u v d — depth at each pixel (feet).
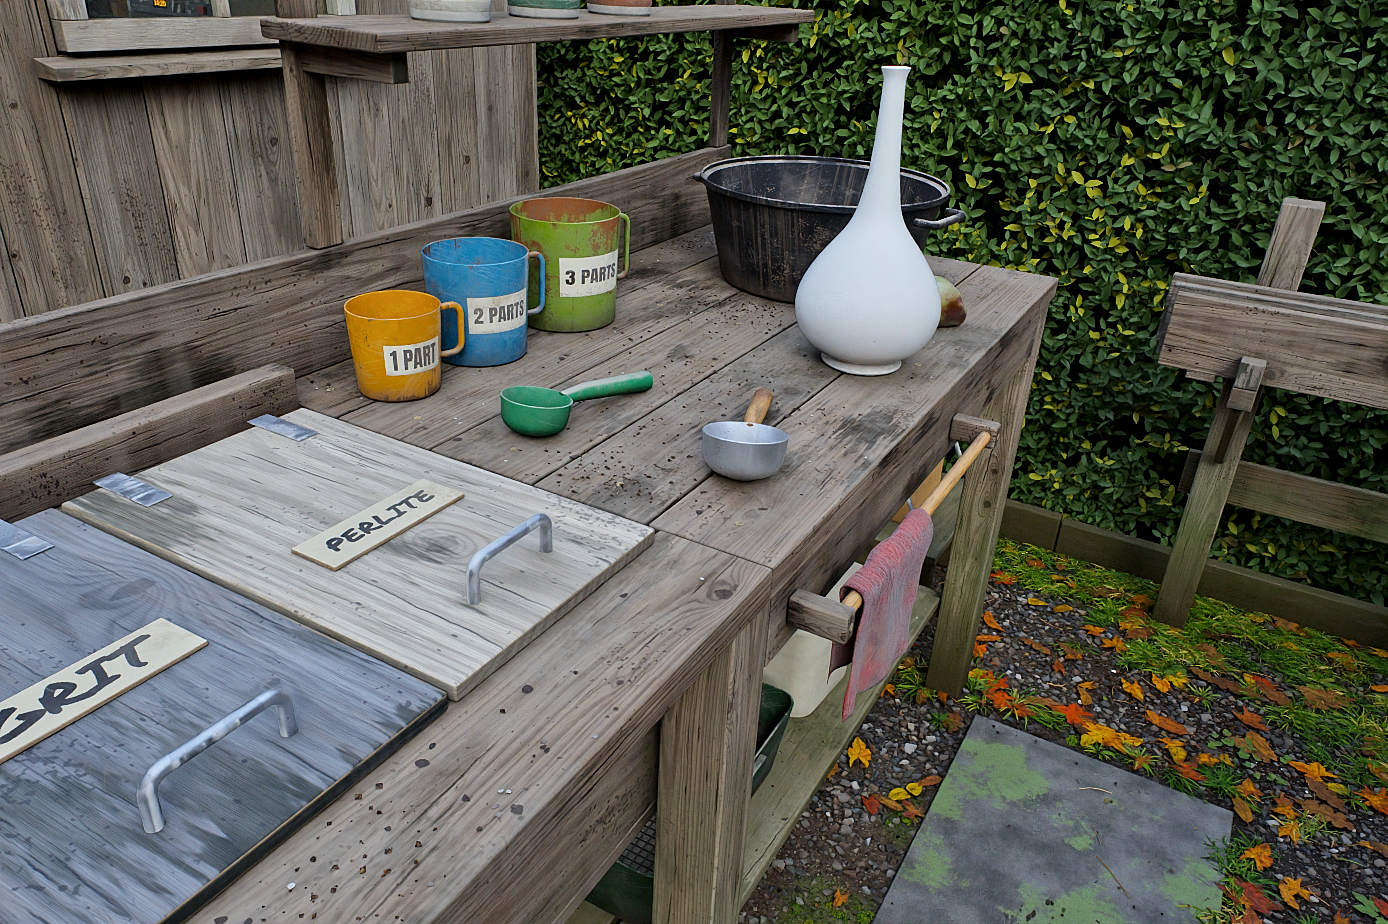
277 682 2.232
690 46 8.916
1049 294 5.534
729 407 3.835
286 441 3.278
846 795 5.930
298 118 3.588
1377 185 6.887
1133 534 8.406
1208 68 7.008
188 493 2.951
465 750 2.150
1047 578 8.124
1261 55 6.868
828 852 5.570
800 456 3.488
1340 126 6.820
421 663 2.312
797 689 5.302
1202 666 7.198
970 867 5.497
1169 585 7.510
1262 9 6.706
